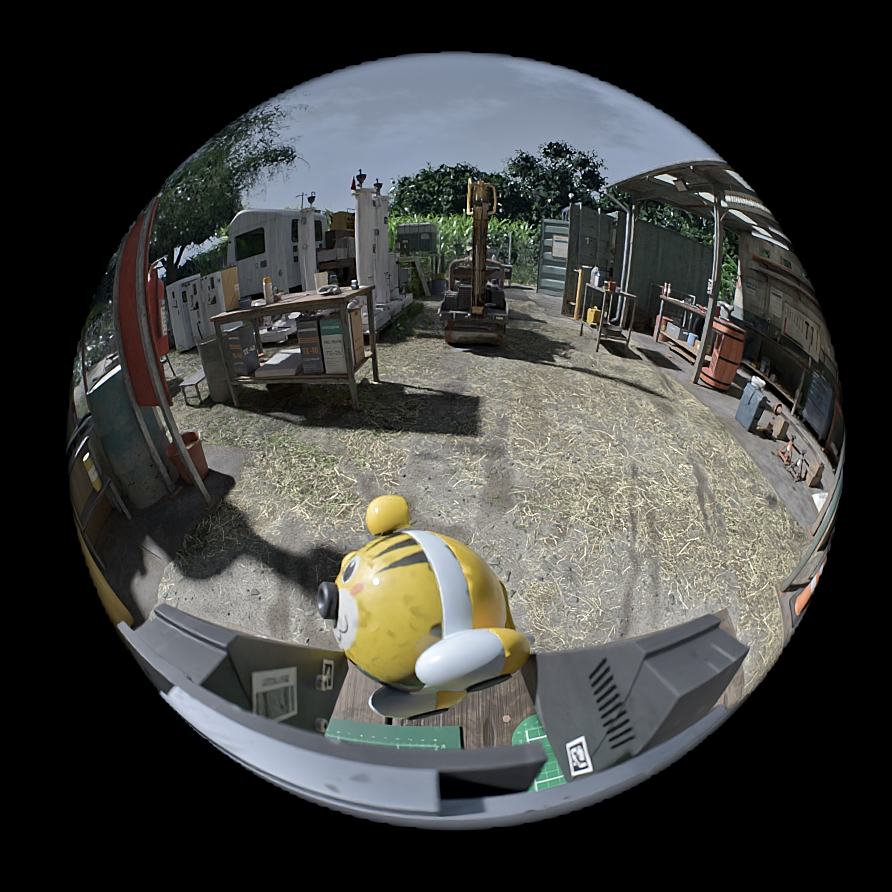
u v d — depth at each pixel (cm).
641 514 142.2
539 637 94.3
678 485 159.3
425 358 319.9
